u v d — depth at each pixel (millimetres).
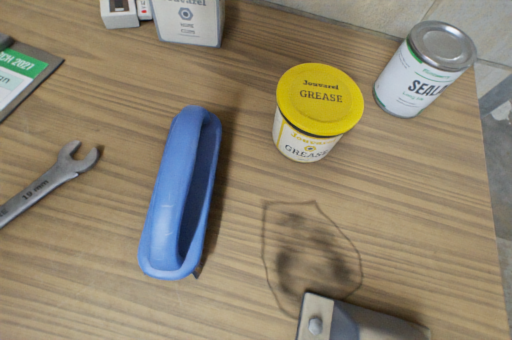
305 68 327
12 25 425
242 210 339
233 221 332
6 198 315
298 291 306
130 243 309
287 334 287
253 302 297
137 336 272
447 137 423
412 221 357
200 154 314
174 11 397
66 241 303
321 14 505
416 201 370
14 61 390
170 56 433
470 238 356
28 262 290
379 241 341
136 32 447
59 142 351
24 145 345
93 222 314
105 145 356
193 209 286
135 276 295
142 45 437
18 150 341
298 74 322
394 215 358
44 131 356
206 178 302
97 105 381
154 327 277
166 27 421
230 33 470
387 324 251
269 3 512
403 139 412
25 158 338
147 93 398
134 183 339
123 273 295
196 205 288
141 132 370
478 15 444
